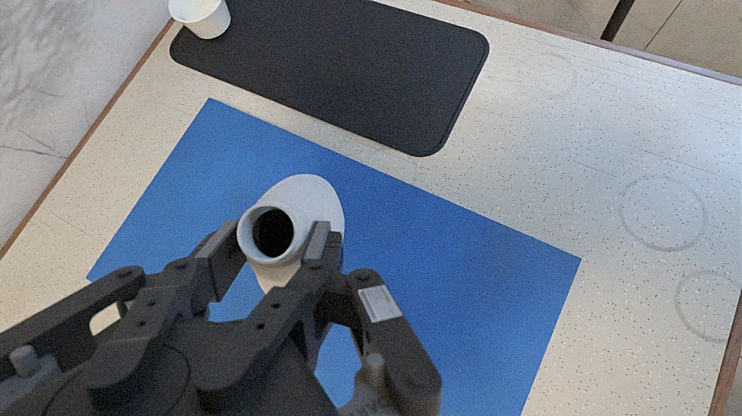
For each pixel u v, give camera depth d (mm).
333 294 139
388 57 460
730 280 341
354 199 408
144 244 426
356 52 469
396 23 474
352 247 393
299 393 96
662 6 854
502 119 418
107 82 505
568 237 371
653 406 321
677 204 367
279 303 118
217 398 88
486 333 351
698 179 371
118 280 139
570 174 390
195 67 496
